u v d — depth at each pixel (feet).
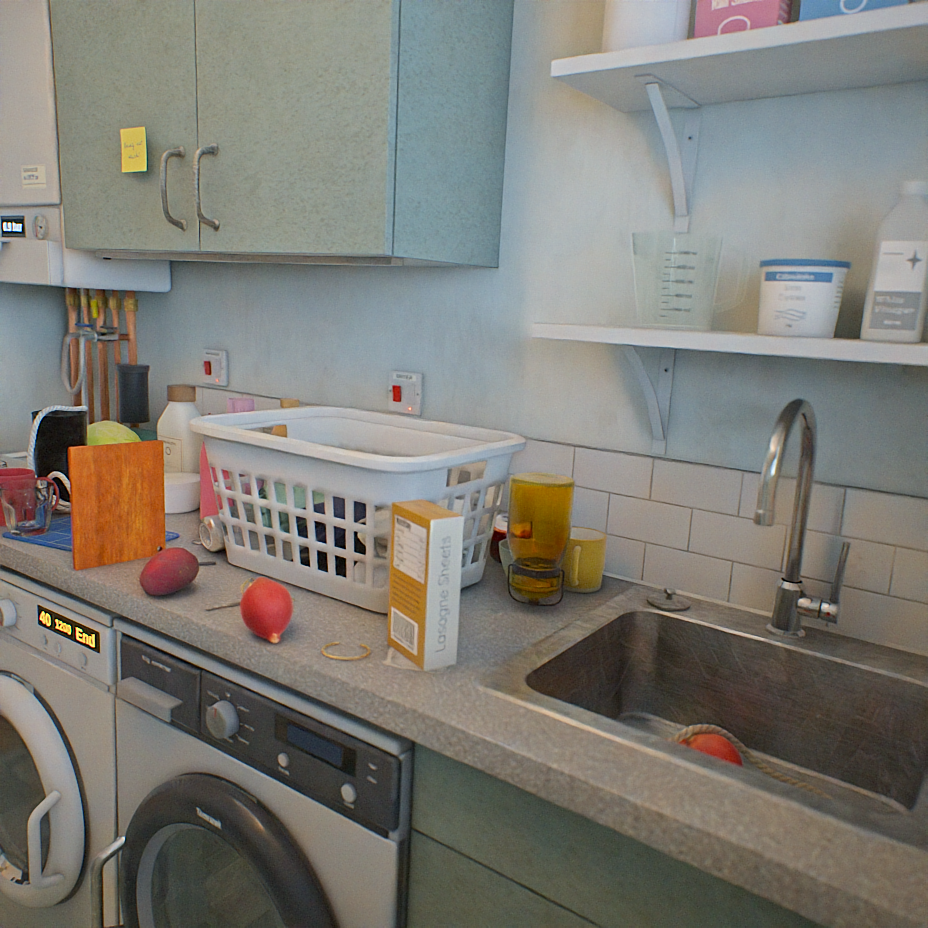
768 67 3.560
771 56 3.411
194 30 4.807
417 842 3.416
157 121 5.104
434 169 4.419
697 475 4.470
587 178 4.649
